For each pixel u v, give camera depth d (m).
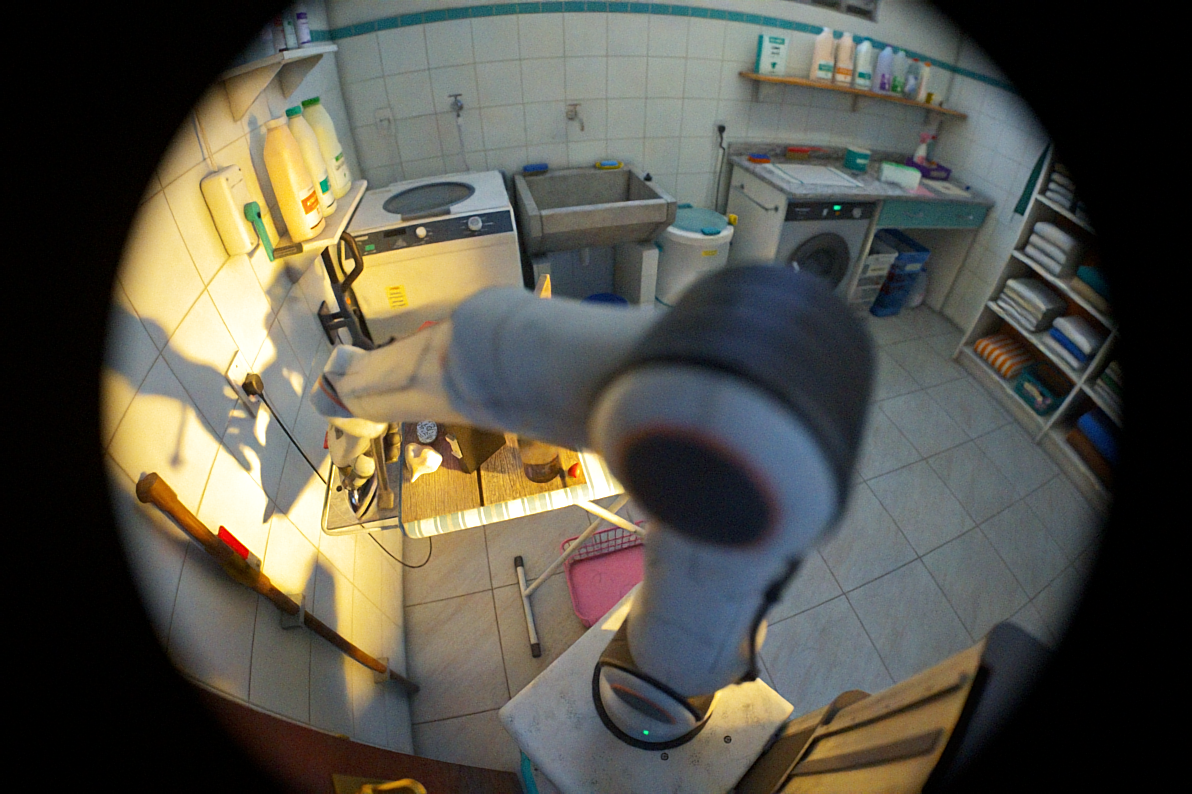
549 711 0.525
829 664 1.281
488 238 1.488
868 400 0.153
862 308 2.751
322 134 1.026
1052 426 1.881
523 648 1.335
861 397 0.144
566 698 0.538
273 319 0.907
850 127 2.305
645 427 0.143
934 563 1.516
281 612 0.704
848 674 1.251
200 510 0.551
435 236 1.449
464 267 1.538
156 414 0.485
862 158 2.185
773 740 0.491
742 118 2.138
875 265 2.382
